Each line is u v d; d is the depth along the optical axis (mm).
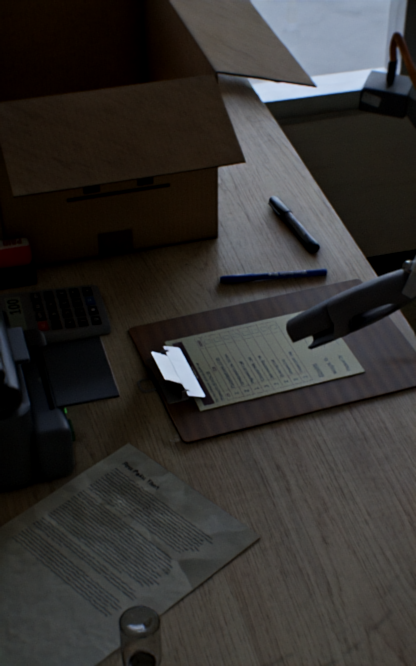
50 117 1525
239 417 1460
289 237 1763
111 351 1559
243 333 1583
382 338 1580
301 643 1211
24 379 1400
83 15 1908
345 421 1462
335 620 1233
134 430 1446
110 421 1457
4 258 1627
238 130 2001
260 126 2013
